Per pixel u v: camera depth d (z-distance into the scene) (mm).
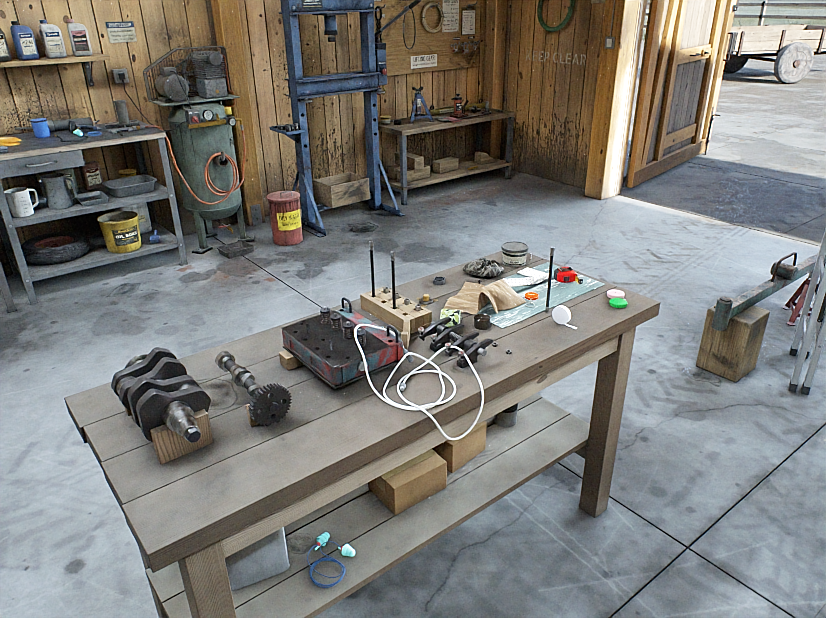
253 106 4830
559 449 2078
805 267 3205
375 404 1444
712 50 6182
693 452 2503
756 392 2863
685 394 2858
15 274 4179
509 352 1630
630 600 1919
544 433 2154
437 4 5475
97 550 2107
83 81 4080
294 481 1221
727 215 5050
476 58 5982
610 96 5111
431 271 4146
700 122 6511
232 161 4286
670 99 5759
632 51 5046
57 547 2121
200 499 1182
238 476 1236
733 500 2267
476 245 4553
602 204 5364
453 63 5835
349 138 5450
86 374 3085
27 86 3903
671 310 3598
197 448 1310
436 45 5650
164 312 3672
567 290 1965
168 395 1260
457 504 1863
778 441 2555
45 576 2016
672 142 6142
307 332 1557
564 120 5751
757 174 6122
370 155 5123
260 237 4770
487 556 2060
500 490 1913
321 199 5011
